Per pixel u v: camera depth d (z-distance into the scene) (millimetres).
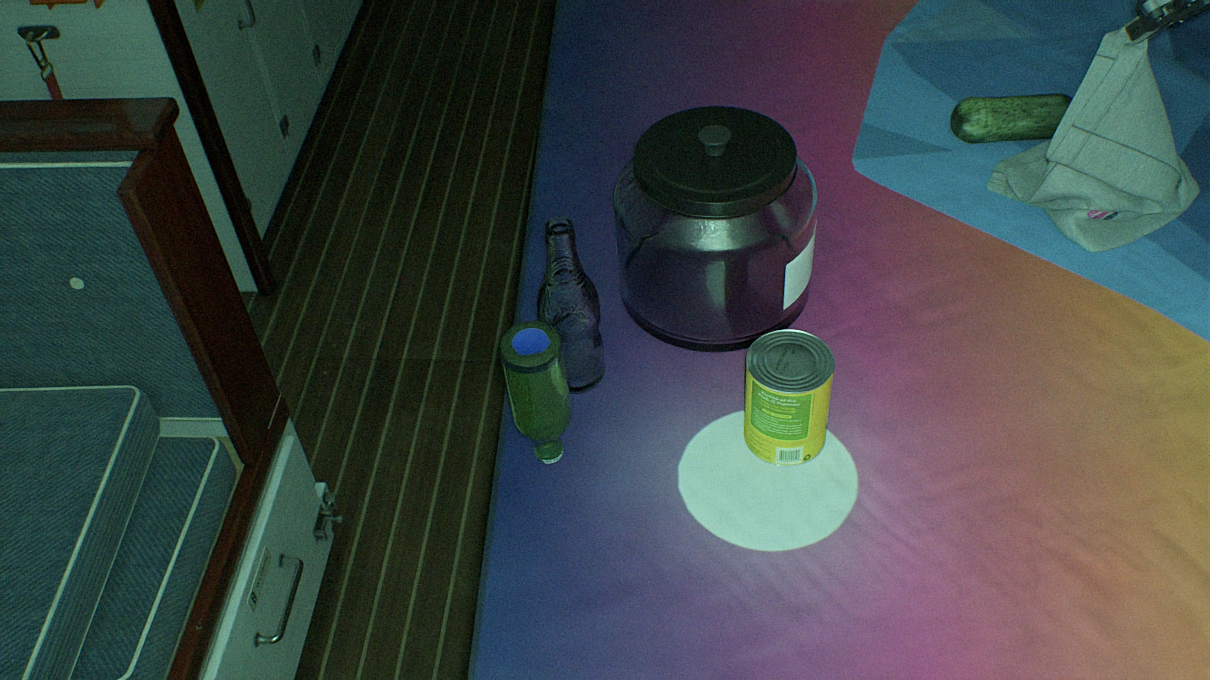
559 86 1506
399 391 2377
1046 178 1210
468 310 2532
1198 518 973
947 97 1425
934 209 1278
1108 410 1061
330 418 2339
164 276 1479
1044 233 1237
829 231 1265
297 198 2864
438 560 2077
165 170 1462
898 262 1222
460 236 2713
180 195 1503
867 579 955
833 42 1531
